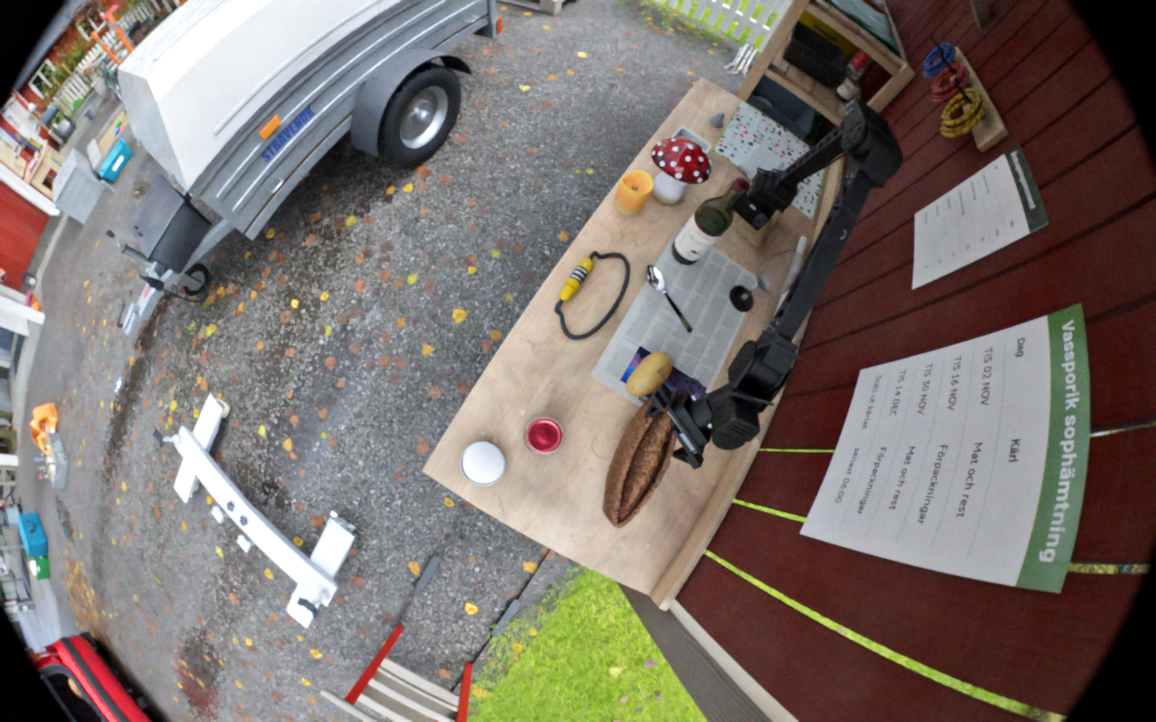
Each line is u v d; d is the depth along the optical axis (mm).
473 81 1909
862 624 264
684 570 672
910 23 616
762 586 1453
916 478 315
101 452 1153
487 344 1599
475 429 758
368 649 1256
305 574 1135
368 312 1575
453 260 1661
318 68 911
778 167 963
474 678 1287
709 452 795
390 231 1661
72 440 1079
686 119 989
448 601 1364
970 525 204
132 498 1160
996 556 153
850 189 405
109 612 830
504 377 785
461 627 1343
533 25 2094
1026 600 93
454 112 1651
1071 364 133
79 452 1084
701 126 989
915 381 391
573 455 767
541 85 1941
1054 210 164
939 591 198
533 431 668
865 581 303
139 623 922
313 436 1440
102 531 1018
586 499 752
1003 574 134
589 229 871
